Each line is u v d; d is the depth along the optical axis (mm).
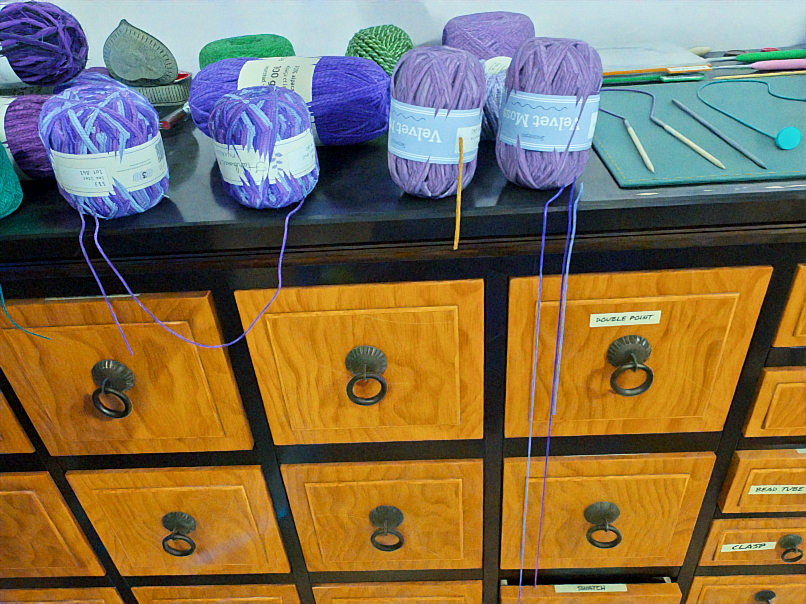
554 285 538
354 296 549
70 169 458
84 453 664
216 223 480
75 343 574
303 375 598
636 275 530
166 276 543
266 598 824
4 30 529
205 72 582
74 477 692
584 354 576
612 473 667
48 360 586
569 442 649
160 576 807
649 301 541
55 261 503
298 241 485
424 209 473
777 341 567
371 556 759
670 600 770
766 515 710
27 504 717
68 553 770
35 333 568
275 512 732
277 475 689
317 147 610
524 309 553
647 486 672
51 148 468
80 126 443
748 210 461
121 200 479
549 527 716
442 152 451
